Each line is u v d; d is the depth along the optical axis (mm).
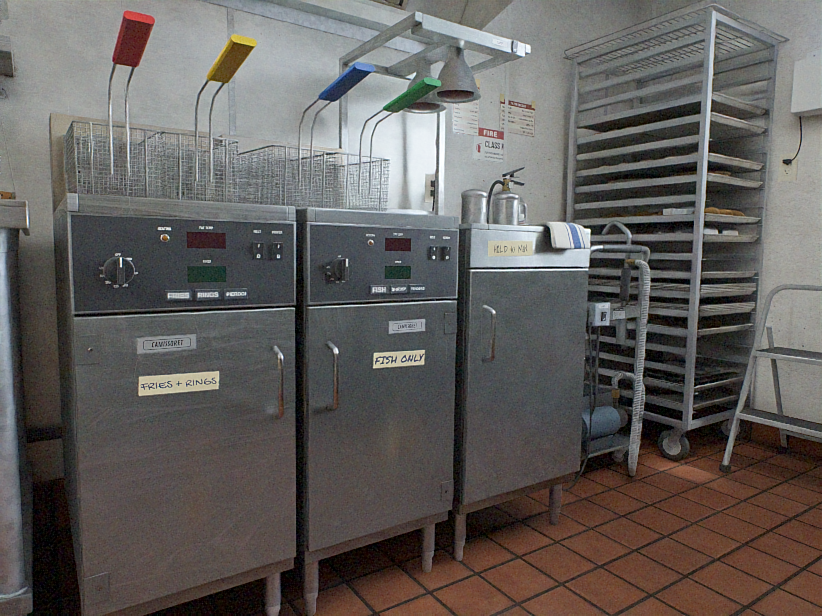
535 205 2683
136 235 982
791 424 2044
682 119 2233
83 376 955
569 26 2710
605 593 1403
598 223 2584
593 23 2800
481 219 1471
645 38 2325
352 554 1566
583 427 2048
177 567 1068
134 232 979
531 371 1556
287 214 1131
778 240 2459
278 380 1110
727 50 2606
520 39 2544
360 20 2045
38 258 1609
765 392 2527
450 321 1380
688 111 2349
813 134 2333
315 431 1205
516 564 1528
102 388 973
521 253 1496
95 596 992
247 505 1135
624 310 2117
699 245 2176
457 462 1478
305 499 1227
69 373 1072
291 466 1181
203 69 1811
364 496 1287
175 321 1030
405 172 2265
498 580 1452
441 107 1962
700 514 1839
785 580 1473
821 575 1497
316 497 1220
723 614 1327
